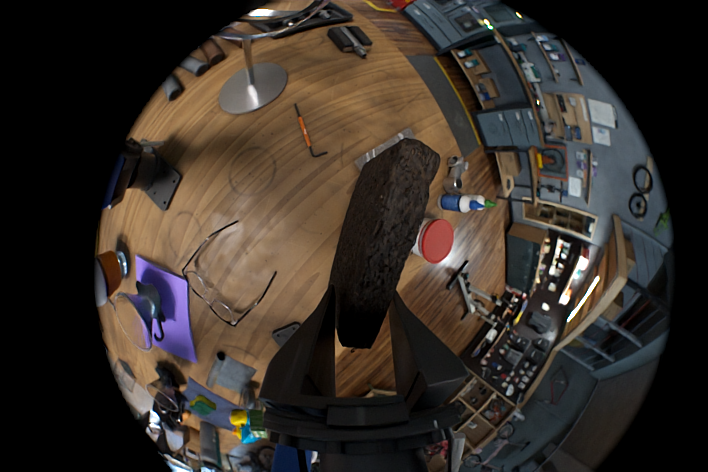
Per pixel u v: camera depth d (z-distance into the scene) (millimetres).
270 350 294
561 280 2357
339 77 164
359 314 97
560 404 1369
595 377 1000
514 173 1676
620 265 478
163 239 102
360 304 94
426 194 84
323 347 81
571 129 548
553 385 1801
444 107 1135
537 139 933
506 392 2236
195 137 80
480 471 1366
